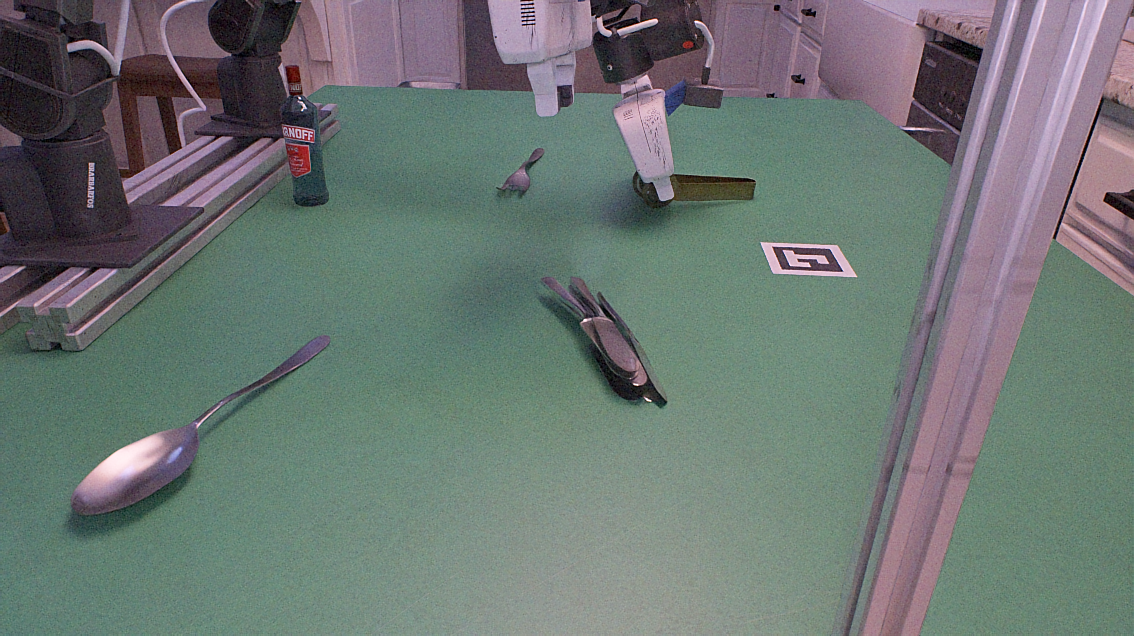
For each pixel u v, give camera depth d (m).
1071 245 1.056
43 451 0.503
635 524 0.454
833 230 0.884
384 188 0.979
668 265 0.787
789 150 1.178
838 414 0.559
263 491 0.473
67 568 0.417
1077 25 0.171
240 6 0.967
